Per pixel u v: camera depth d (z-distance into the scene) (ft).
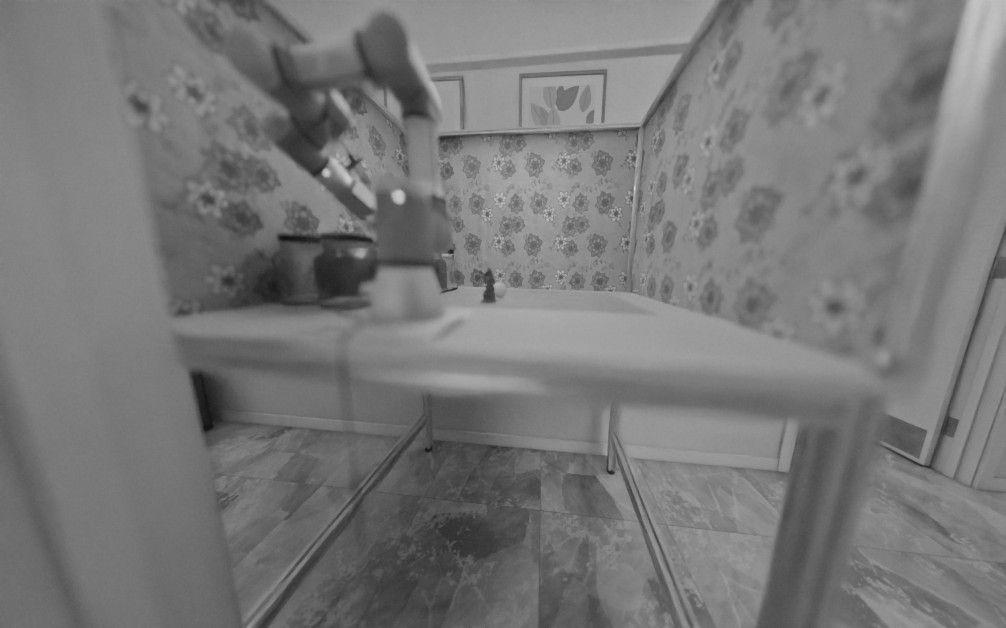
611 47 2.300
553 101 3.736
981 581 2.814
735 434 4.317
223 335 1.163
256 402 5.209
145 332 0.766
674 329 1.466
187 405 0.874
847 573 2.860
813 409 0.928
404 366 1.100
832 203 1.096
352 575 2.739
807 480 1.038
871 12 0.981
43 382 0.593
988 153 0.709
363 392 4.916
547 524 3.331
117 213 0.710
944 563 2.982
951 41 0.780
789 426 4.159
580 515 3.462
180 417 0.857
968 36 0.714
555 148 3.646
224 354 1.221
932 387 4.398
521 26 3.662
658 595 2.629
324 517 3.356
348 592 2.597
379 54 1.168
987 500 3.839
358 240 1.832
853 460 0.932
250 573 2.736
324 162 1.693
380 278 1.215
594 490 3.858
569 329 1.409
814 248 1.165
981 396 3.980
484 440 4.777
